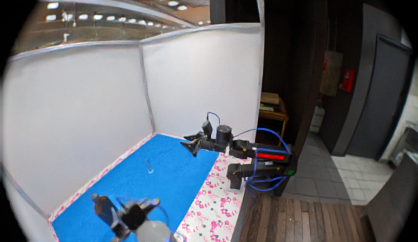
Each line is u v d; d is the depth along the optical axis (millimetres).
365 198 966
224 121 926
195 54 781
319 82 732
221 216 527
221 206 574
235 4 1064
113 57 701
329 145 1920
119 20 1624
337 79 1711
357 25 949
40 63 297
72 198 500
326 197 1168
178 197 618
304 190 1325
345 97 1520
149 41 839
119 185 652
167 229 193
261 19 459
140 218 213
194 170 793
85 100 591
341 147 1680
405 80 773
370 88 1136
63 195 462
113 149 831
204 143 552
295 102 1148
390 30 613
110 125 789
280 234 928
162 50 841
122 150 911
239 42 662
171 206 569
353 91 1303
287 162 531
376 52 889
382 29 688
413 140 732
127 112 916
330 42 1861
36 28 605
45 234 221
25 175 265
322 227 877
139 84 976
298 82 1074
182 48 789
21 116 254
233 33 648
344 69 1502
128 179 701
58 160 455
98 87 656
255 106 800
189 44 762
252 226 1043
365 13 732
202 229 473
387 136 1235
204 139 556
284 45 1469
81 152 597
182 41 766
